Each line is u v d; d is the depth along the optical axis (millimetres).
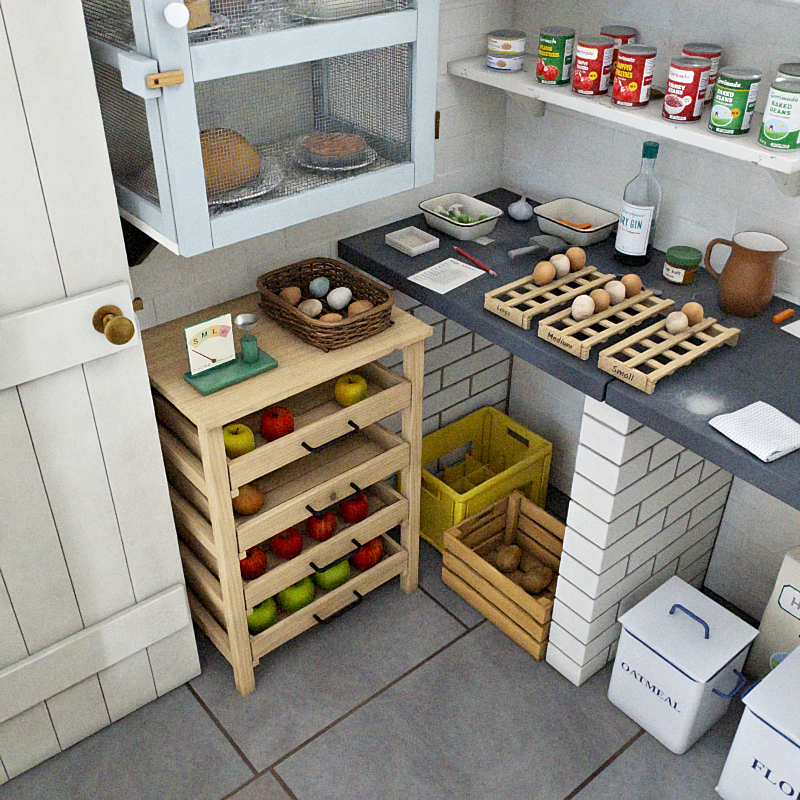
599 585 1905
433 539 2467
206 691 2081
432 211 2143
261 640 2013
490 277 1962
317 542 2100
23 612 1704
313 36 1398
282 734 1987
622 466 1725
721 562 2291
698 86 1671
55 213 1392
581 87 1851
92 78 1334
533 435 2507
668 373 1588
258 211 1476
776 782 1721
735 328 1711
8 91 1270
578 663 2050
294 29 1376
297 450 1813
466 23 2089
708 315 1823
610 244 2111
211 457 1668
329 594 2120
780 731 1664
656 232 2078
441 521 2400
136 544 1803
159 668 2012
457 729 2000
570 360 1675
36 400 1518
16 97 1280
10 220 1354
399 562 2238
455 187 2306
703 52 1740
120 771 1910
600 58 1811
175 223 1412
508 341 1773
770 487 1415
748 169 1845
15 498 1579
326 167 1681
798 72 1608
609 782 1895
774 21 1694
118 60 1351
